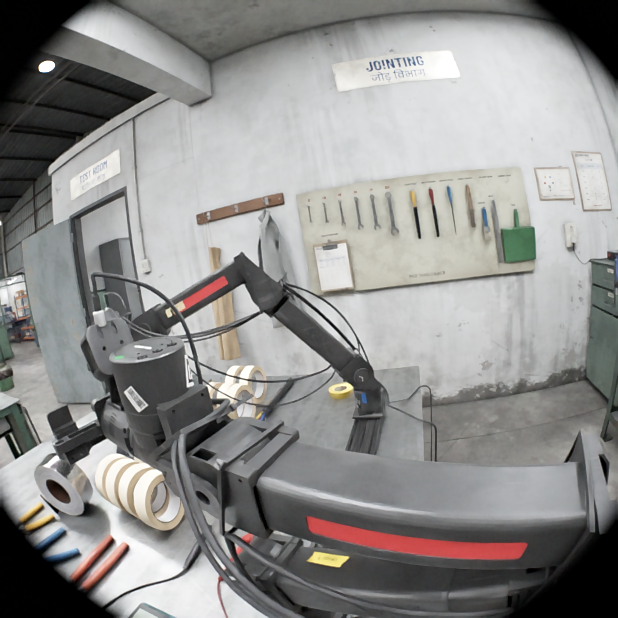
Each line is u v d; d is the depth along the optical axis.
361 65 1.957
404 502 0.141
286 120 2.181
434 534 0.125
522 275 1.987
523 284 1.996
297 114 2.153
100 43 1.083
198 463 0.185
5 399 1.166
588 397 1.722
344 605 0.173
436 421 2.109
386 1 1.611
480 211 1.959
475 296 2.104
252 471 0.172
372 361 2.372
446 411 2.203
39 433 2.375
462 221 2.004
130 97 6.479
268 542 0.254
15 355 6.904
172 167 2.473
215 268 2.446
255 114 2.223
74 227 2.957
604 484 0.096
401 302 2.242
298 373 2.534
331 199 2.192
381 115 2.017
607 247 1.740
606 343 1.584
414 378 0.941
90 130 7.682
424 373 2.294
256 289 0.632
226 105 2.259
